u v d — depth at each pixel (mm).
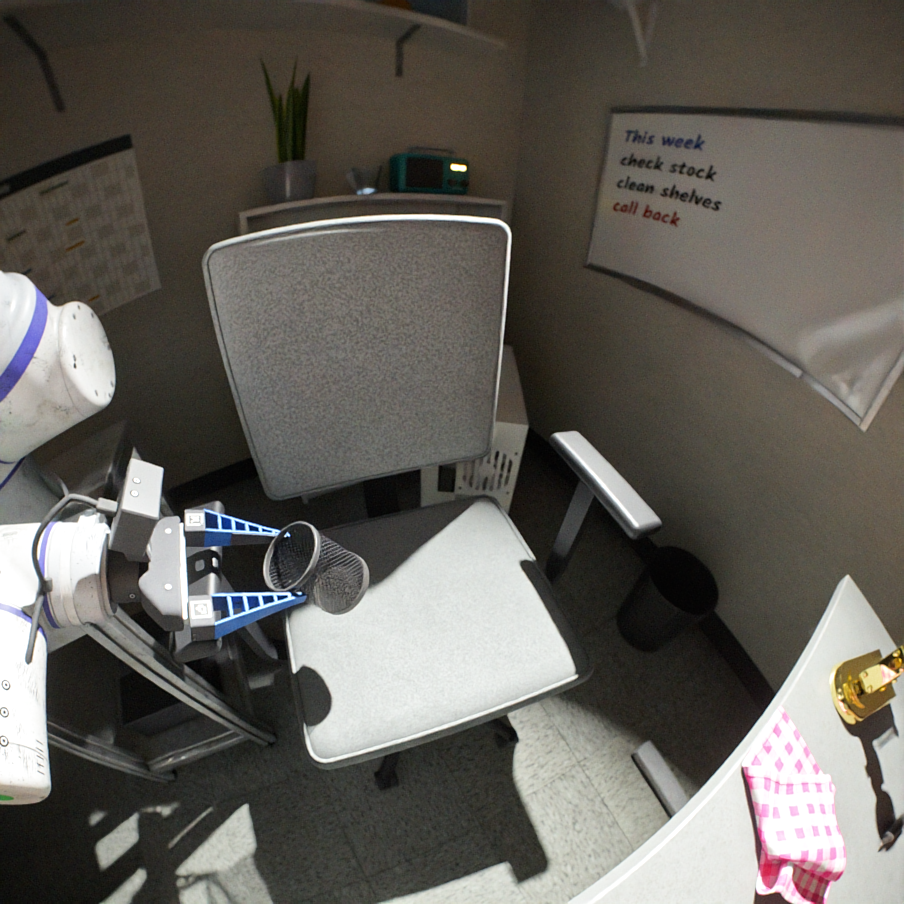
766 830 164
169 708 666
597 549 1300
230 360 408
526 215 969
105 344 305
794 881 131
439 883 690
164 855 643
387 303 420
